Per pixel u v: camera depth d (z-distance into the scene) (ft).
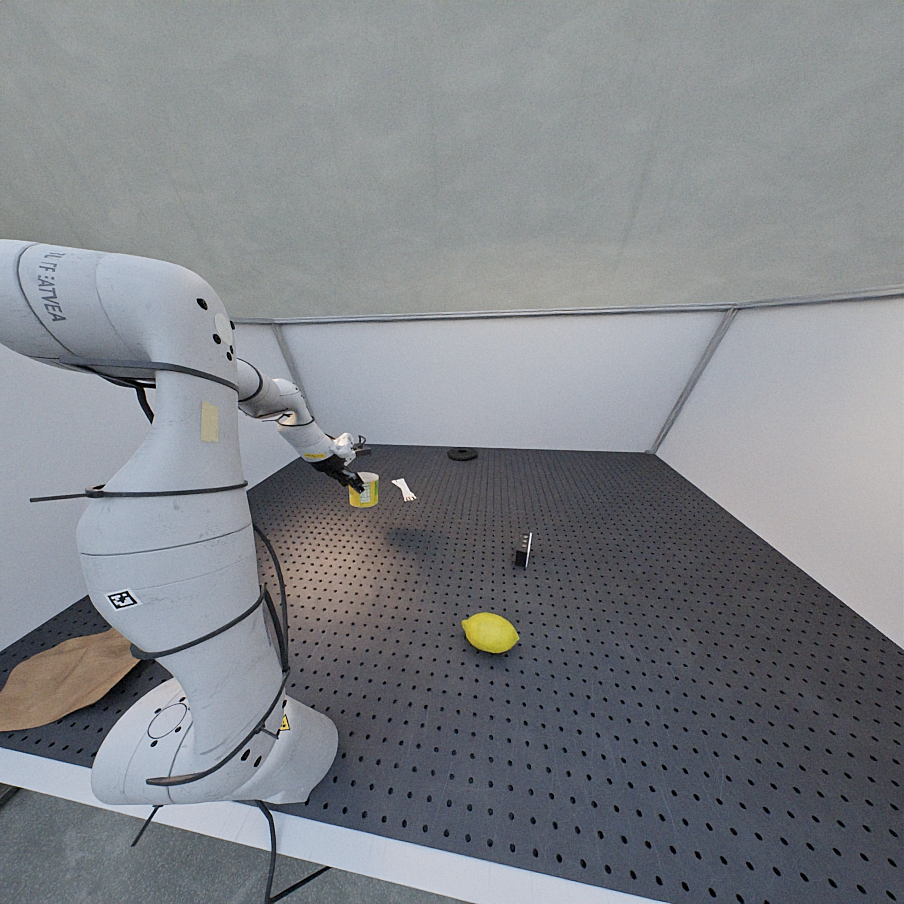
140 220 3.550
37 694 1.498
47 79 2.860
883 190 2.448
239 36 2.483
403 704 1.442
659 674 1.538
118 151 3.141
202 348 0.593
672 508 2.918
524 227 2.992
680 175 2.582
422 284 3.494
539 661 1.612
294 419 1.696
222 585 0.652
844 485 1.942
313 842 1.062
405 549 2.464
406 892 2.267
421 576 2.189
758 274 2.929
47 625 1.889
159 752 0.642
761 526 2.495
